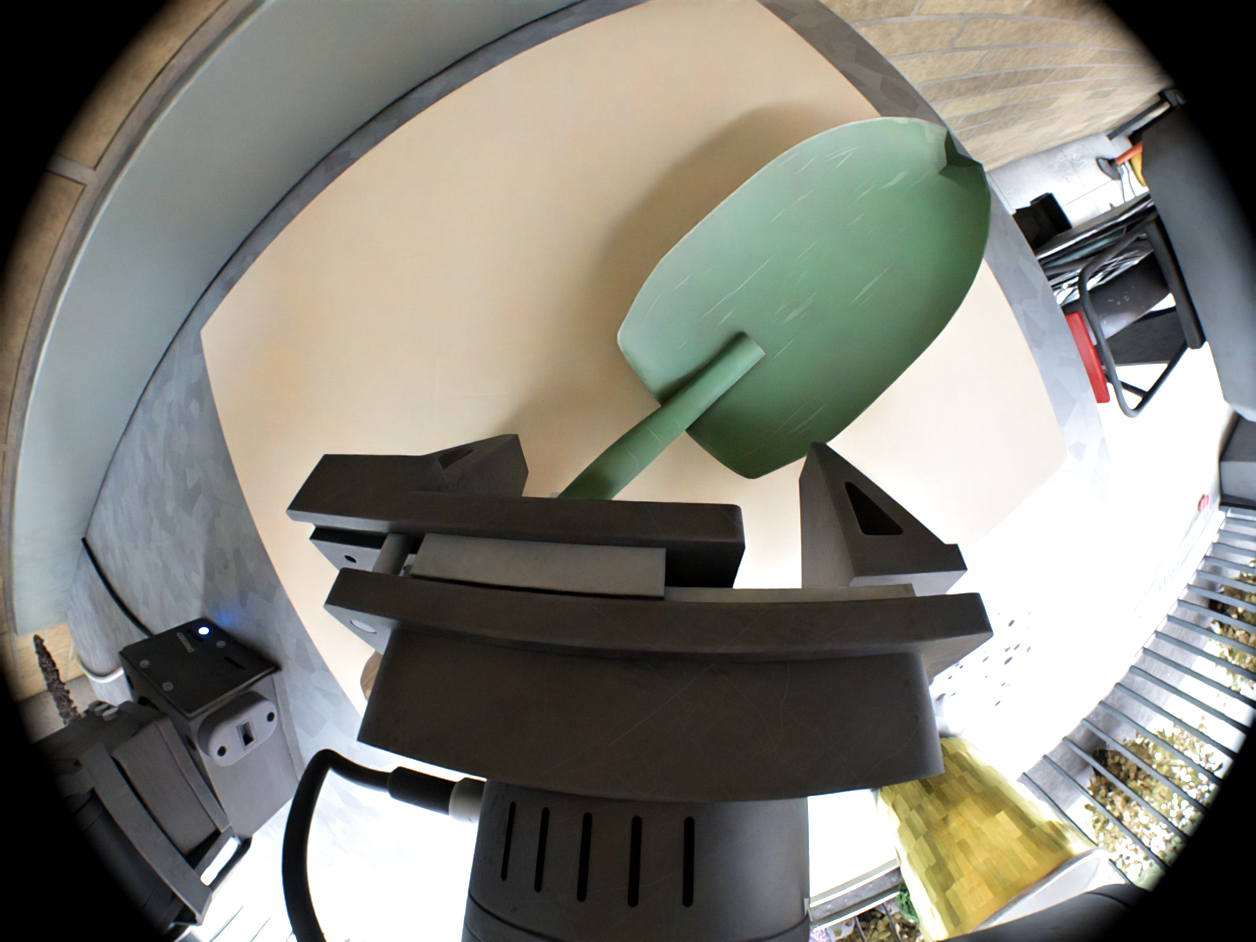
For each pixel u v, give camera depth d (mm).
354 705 160
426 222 142
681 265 118
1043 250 362
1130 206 208
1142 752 618
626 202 137
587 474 101
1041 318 128
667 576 68
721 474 141
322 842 178
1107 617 132
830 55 126
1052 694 137
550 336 142
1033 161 820
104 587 188
